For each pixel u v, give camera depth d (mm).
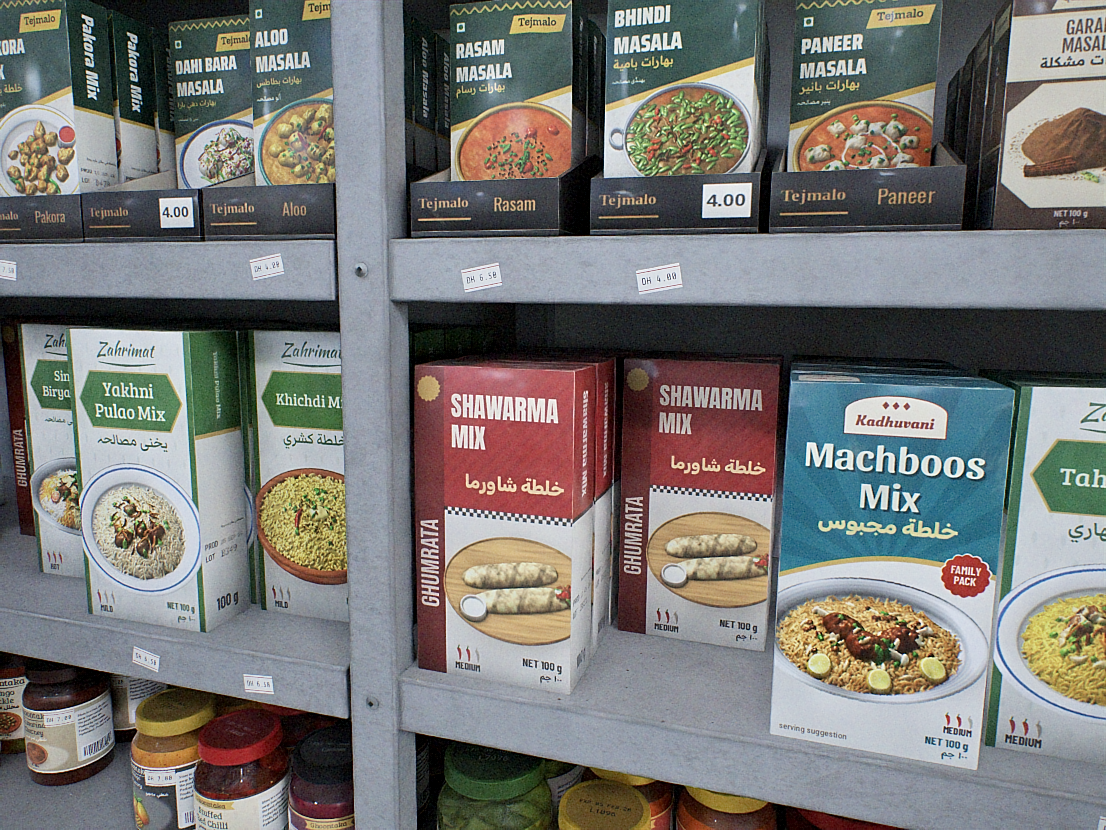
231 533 542
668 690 453
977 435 358
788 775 401
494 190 410
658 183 392
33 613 554
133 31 546
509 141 444
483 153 450
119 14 534
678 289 384
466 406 441
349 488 454
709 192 385
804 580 392
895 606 380
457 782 483
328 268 441
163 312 872
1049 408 370
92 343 517
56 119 510
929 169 356
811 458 383
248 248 456
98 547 541
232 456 539
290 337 524
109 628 532
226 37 540
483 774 484
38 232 520
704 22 380
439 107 578
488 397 436
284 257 449
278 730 563
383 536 451
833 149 434
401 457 455
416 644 510
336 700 482
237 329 553
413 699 464
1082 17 329
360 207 427
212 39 544
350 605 465
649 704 437
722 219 385
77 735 658
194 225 478
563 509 431
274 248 450
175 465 511
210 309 852
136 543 530
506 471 439
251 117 543
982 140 382
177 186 573
